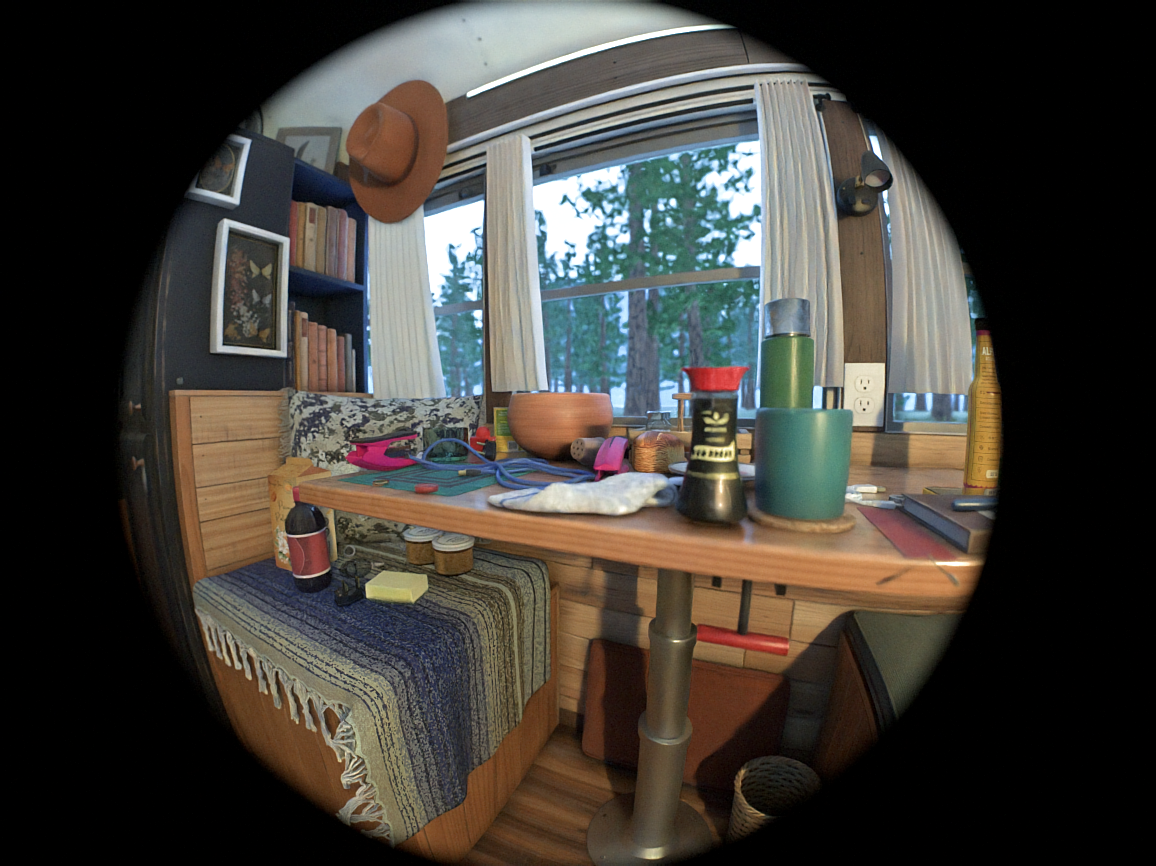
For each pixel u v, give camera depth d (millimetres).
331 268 1037
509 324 909
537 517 359
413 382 1038
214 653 713
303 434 863
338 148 1047
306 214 956
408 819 454
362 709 429
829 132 625
